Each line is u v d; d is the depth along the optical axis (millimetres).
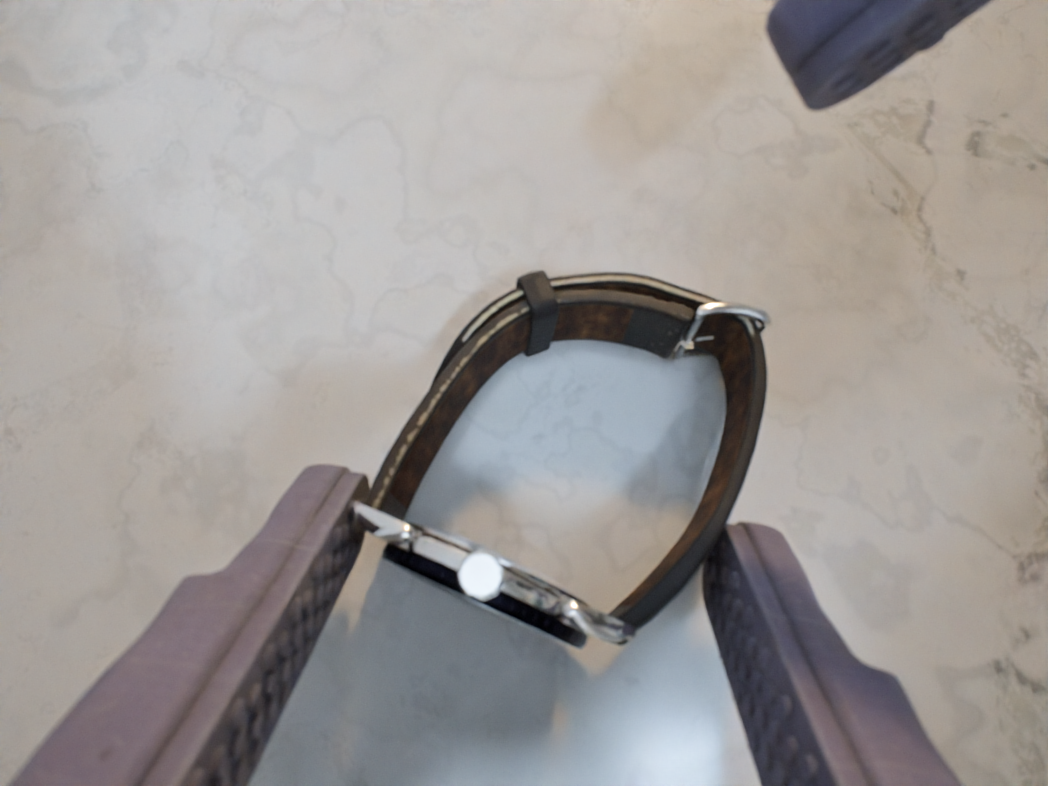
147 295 145
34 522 138
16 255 147
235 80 153
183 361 143
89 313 145
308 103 152
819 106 79
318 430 139
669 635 131
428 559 100
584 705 130
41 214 149
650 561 134
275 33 155
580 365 141
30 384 142
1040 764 126
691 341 128
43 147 151
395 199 148
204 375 142
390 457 112
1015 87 149
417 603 133
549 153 149
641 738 128
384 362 142
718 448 131
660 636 131
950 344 140
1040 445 136
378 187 148
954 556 133
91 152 151
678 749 128
